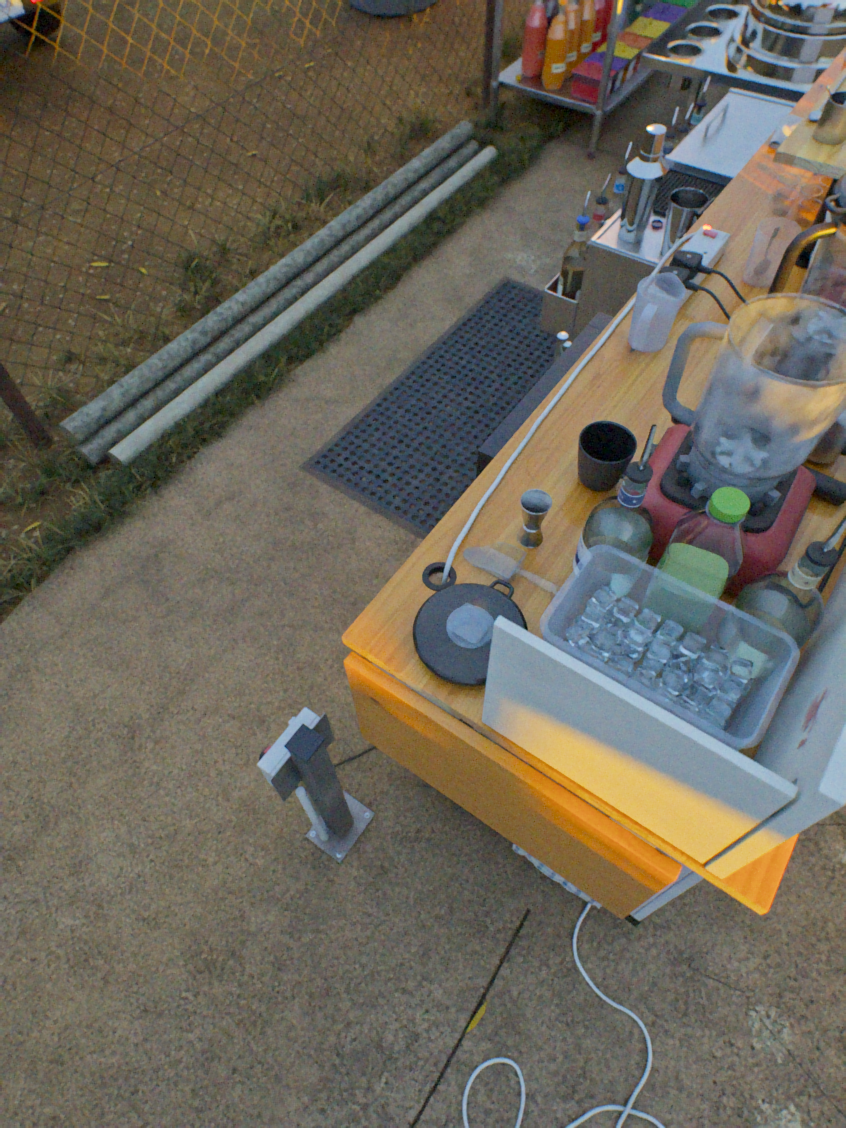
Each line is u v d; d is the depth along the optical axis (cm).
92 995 159.6
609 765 79.5
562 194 333.1
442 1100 147.7
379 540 226.2
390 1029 154.5
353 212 302.5
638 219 172.7
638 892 95.9
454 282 298.9
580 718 75.5
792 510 98.3
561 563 107.6
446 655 96.0
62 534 224.2
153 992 159.5
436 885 169.7
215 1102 148.6
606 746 76.5
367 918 166.2
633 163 165.4
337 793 153.8
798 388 77.4
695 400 125.9
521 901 167.5
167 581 219.4
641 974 159.0
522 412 131.5
